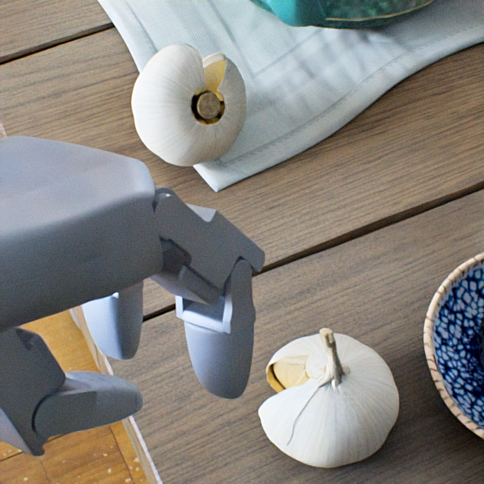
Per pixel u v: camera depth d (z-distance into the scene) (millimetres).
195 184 578
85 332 559
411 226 568
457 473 500
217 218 381
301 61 623
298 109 604
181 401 514
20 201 335
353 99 609
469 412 497
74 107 602
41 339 374
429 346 506
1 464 1333
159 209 358
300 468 499
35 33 629
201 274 380
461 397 503
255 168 583
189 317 410
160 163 584
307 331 535
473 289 533
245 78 615
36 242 328
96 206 339
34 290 333
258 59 623
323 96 609
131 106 604
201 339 407
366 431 473
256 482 495
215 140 556
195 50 552
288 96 609
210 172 581
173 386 518
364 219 570
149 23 633
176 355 526
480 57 629
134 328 447
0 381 359
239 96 561
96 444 1349
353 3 589
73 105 603
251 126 597
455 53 630
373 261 557
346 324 538
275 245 560
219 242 384
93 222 338
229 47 627
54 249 331
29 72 614
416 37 633
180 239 369
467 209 575
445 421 513
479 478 499
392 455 504
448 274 554
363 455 479
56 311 342
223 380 410
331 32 635
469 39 632
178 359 525
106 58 621
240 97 561
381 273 553
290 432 475
